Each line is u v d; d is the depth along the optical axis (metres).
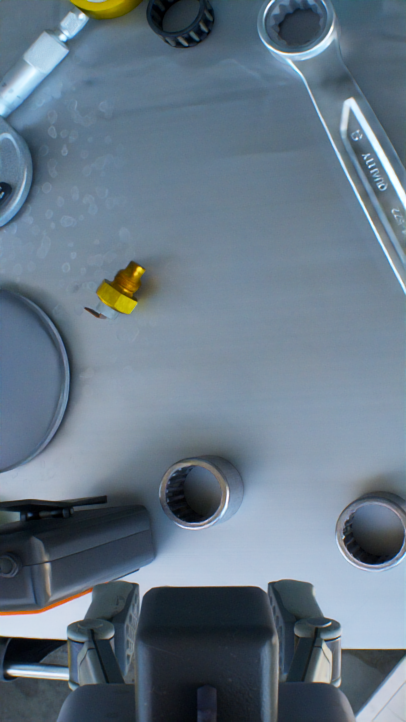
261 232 0.442
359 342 0.424
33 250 0.480
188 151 0.456
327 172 0.433
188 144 0.456
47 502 0.390
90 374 0.466
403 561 0.412
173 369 0.452
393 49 0.426
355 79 0.431
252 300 0.442
